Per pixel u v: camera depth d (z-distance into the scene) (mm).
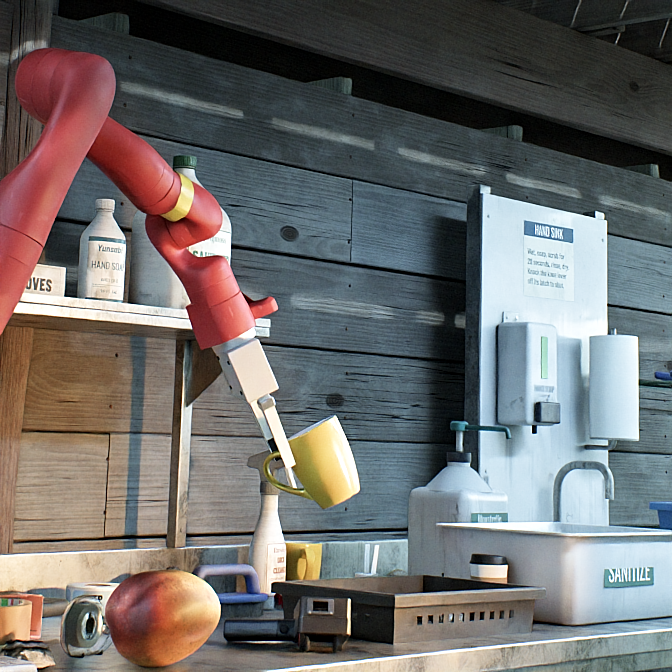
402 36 3608
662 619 2947
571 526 3185
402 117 3640
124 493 2948
